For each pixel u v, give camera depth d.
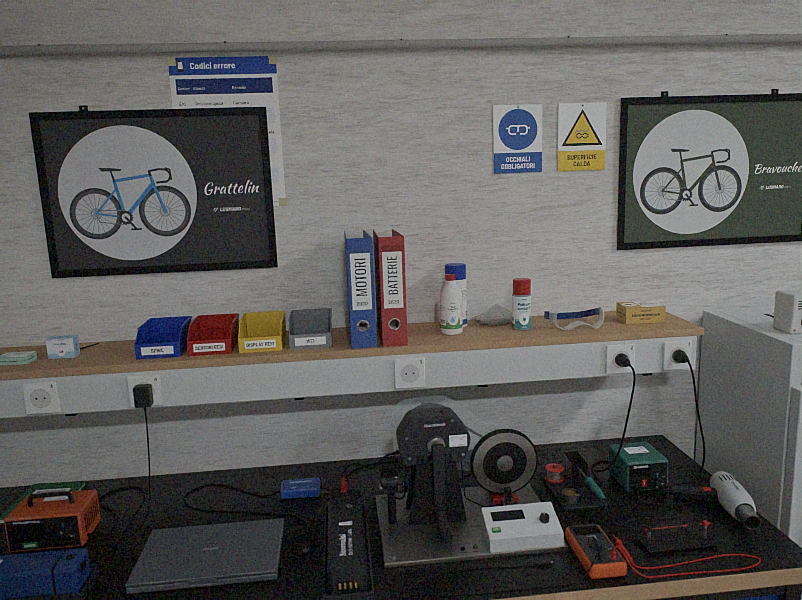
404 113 1.947
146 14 1.820
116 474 2.055
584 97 1.997
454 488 1.683
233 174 1.918
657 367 1.896
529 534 1.568
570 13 1.946
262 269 1.986
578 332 1.886
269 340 1.795
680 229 2.102
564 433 2.200
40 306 1.935
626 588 1.446
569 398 2.178
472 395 2.138
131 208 1.904
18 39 1.796
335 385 1.800
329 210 1.976
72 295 1.939
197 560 1.546
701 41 1.968
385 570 1.526
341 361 1.789
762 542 1.584
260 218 1.950
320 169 1.950
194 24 1.838
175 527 1.742
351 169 1.960
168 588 1.476
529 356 1.846
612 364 1.869
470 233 2.037
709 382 2.134
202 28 1.842
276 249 1.968
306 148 1.934
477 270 2.061
